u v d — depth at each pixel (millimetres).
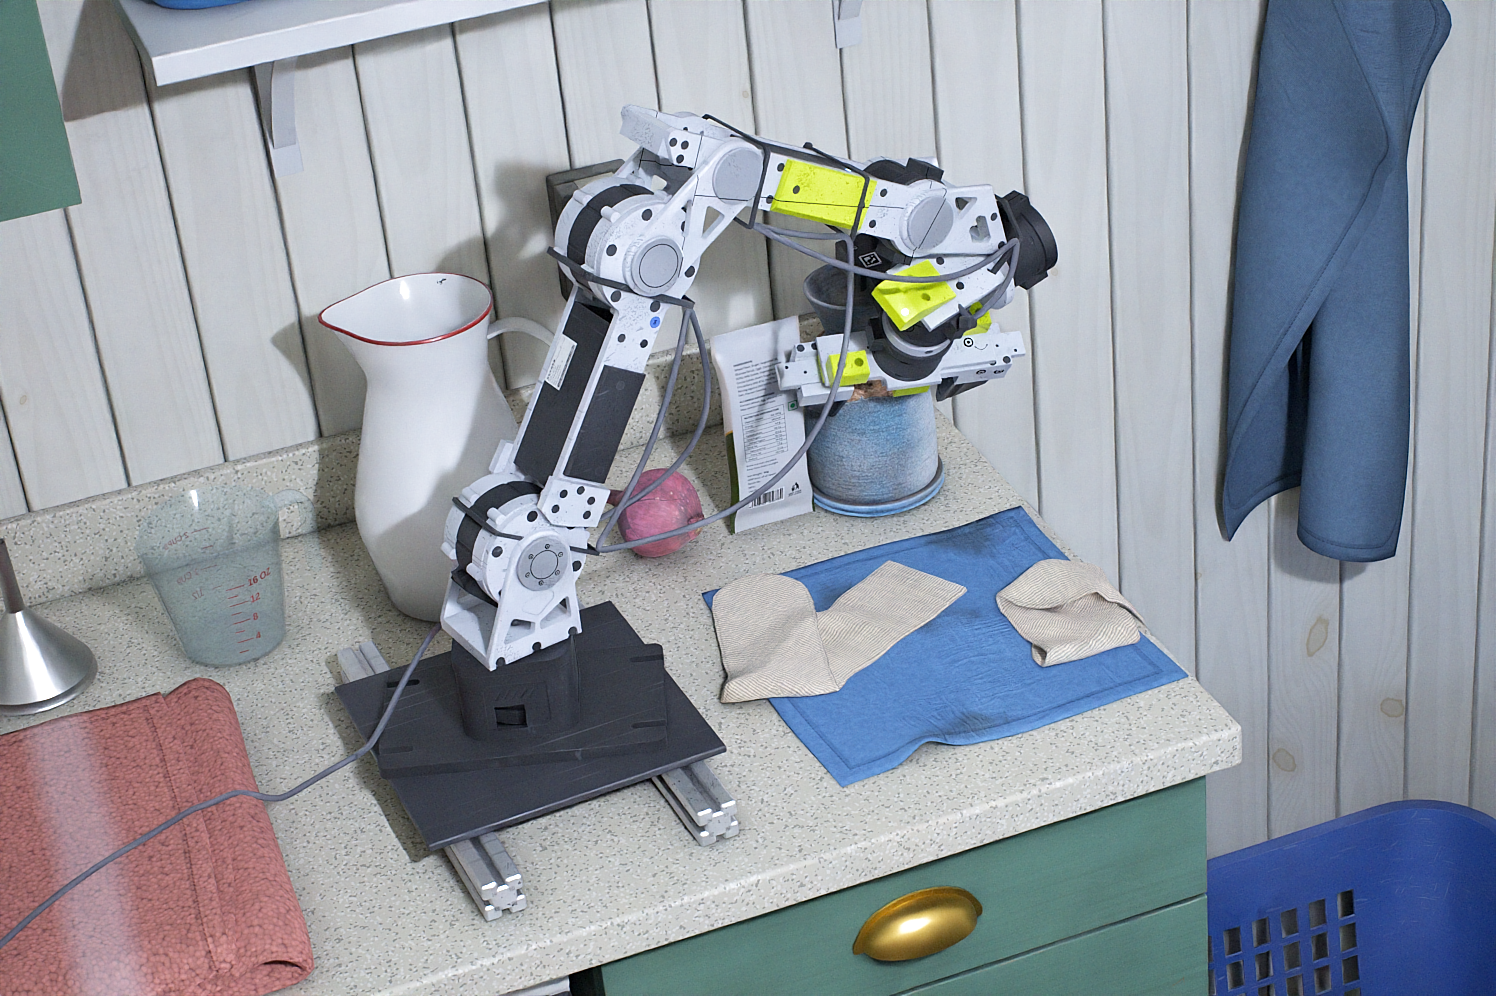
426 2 2046
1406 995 3131
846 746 2128
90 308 2323
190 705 2186
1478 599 3033
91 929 1971
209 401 2398
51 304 2307
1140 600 2859
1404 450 2732
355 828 2098
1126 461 2772
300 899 2032
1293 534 2892
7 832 2077
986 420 2691
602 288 1987
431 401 2233
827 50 2454
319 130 2321
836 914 2092
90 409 2360
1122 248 2657
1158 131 2612
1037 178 2589
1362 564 2944
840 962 2115
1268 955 3164
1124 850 2166
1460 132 2736
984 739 2119
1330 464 2677
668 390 2042
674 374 2040
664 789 2090
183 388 2382
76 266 2309
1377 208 2549
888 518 2403
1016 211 2205
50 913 1991
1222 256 2702
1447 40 2682
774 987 2103
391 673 2185
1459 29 2681
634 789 2109
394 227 2383
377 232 2380
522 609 2049
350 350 2242
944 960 2151
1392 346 2641
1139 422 2756
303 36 2024
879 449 2375
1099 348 2700
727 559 2370
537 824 2083
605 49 2379
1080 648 2186
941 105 2519
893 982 2143
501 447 2073
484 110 2365
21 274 2286
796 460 2081
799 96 2464
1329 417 2659
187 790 2091
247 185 2321
